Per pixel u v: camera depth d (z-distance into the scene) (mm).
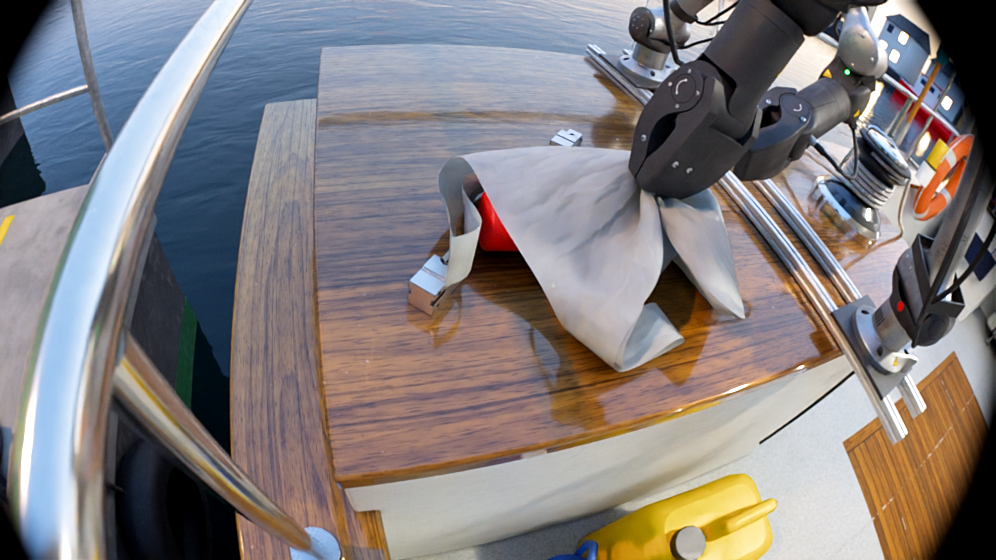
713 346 424
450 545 888
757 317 461
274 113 895
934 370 1682
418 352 370
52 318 75
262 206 717
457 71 693
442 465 317
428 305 385
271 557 405
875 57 363
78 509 59
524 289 428
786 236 578
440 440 327
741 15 284
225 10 208
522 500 614
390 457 313
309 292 628
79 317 80
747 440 929
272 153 807
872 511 1136
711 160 368
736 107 325
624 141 637
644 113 381
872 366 412
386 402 338
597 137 628
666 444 584
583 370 384
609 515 1094
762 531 733
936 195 1828
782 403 691
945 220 302
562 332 405
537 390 366
